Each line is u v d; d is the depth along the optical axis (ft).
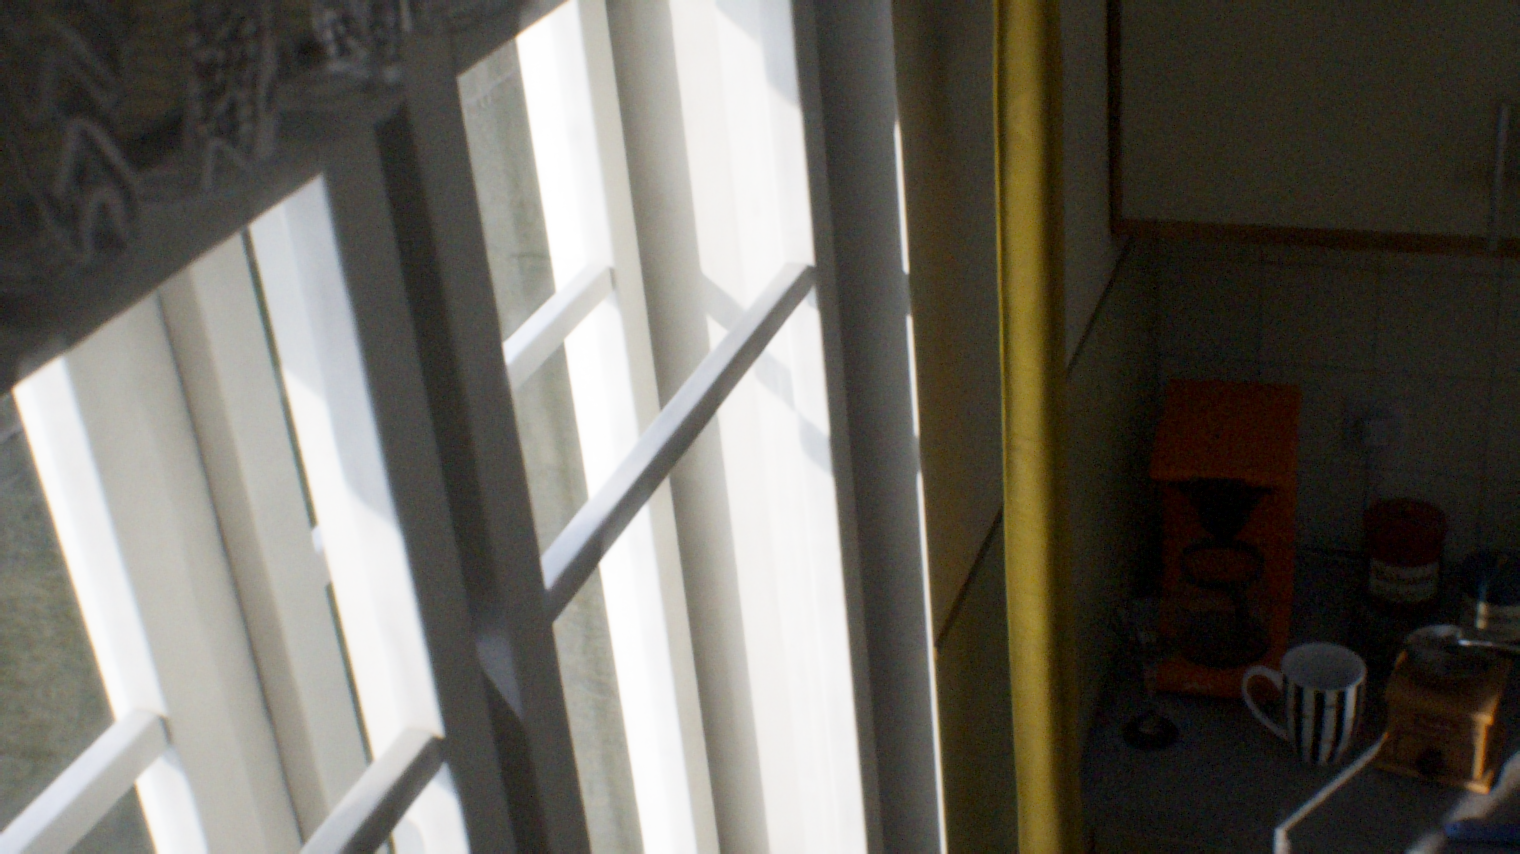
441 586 3.133
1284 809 7.435
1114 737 7.916
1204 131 7.134
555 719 3.574
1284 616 8.332
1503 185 6.711
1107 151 7.312
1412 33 6.704
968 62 5.330
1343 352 8.496
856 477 5.323
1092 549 7.701
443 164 3.025
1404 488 8.701
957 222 5.365
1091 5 6.808
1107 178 7.357
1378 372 8.482
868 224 4.936
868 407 5.200
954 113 5.240
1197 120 7.124
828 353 4.880
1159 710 8.044
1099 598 7.944
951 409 5.477
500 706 3.474
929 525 5.361
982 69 5.478
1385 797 7.441
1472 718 7.286
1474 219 6.935
